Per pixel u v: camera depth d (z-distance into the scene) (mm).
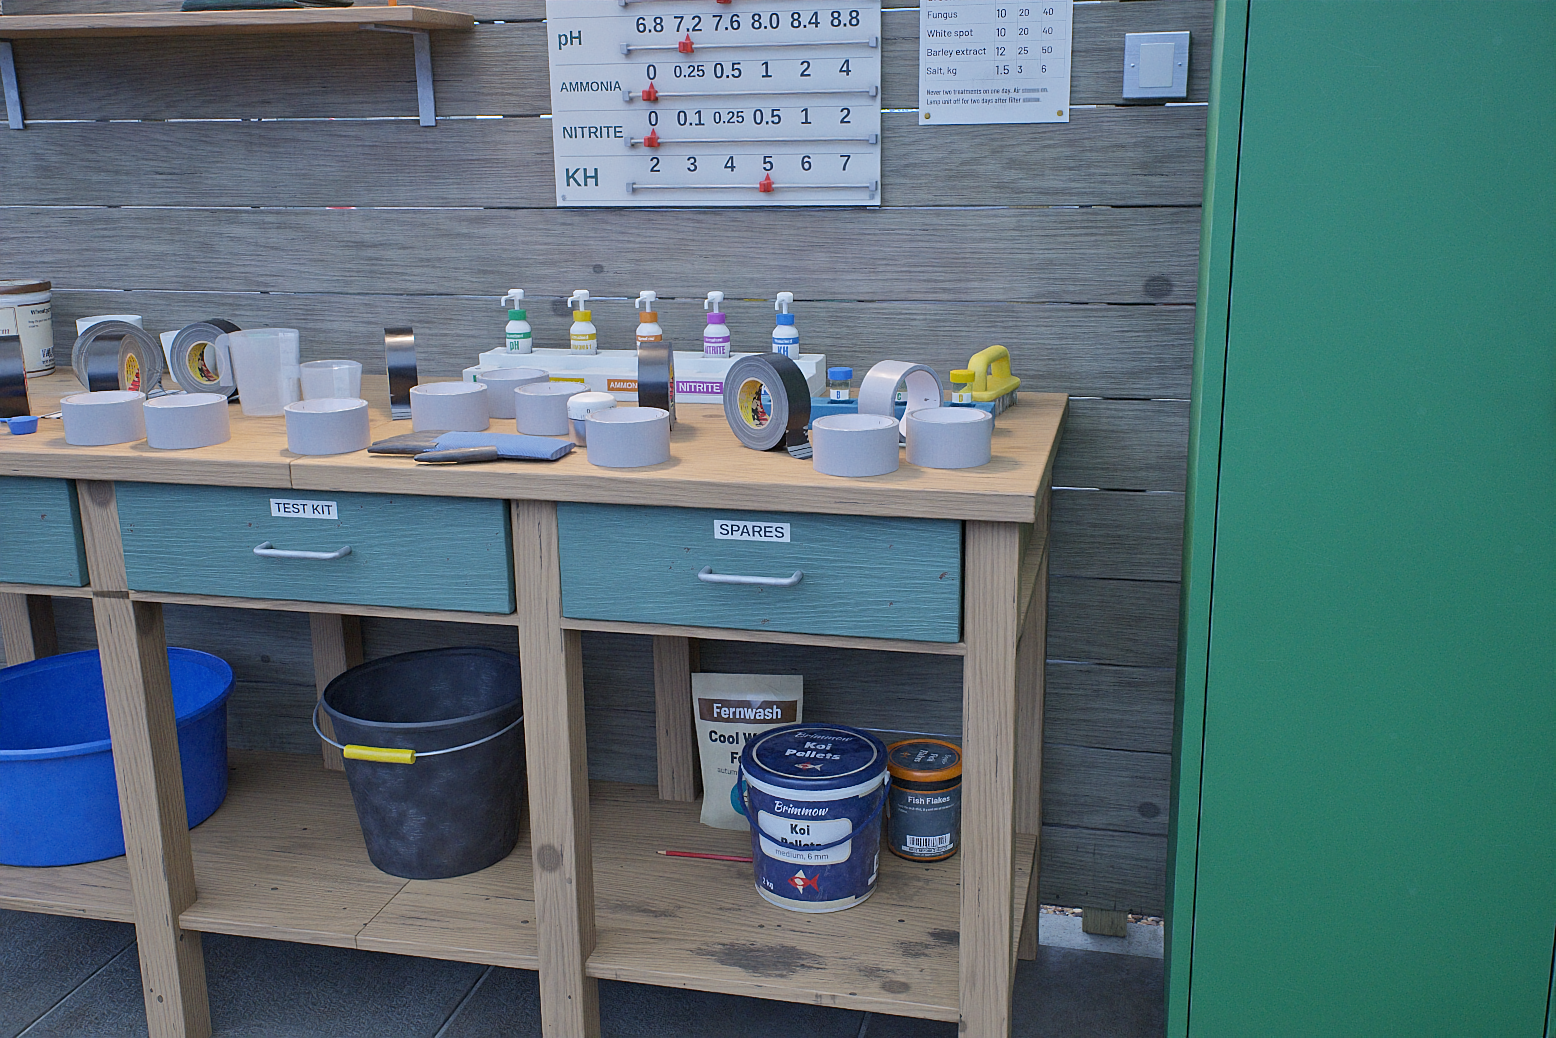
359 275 2459
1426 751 1790
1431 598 1745
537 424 1984
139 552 1971
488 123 2340
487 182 2365
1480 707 1763
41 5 2471
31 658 2701
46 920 2567
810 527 1742
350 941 2079
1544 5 1572
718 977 1958
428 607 1890
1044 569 2220
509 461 1840
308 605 1943
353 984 2353
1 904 2210
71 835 2271
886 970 1967
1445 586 1738
